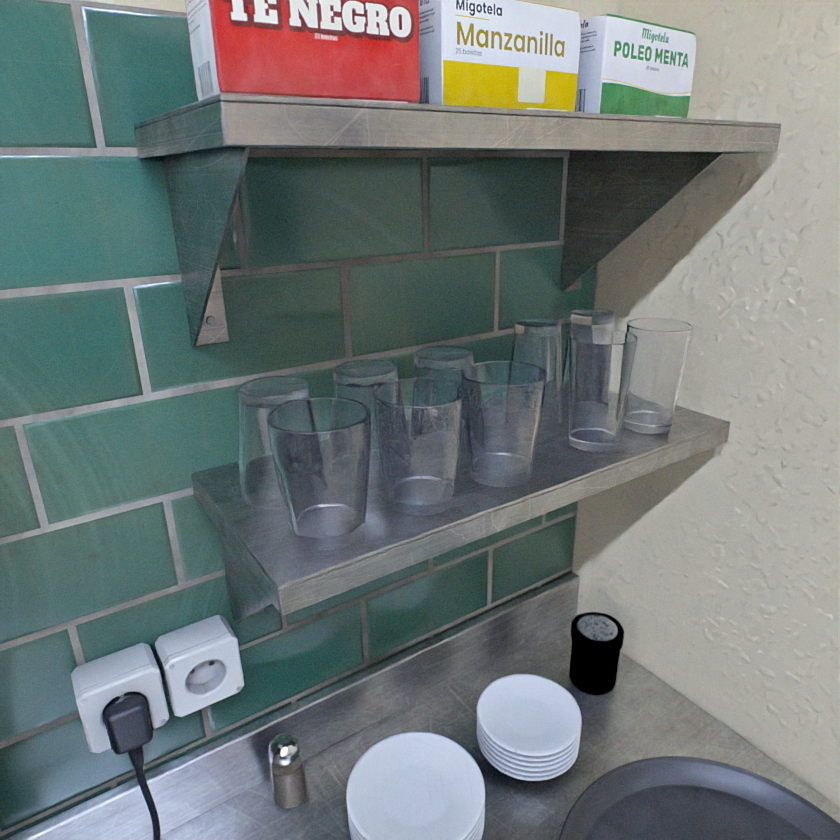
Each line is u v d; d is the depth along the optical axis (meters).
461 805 0.658
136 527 0.591
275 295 0.600
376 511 0.528
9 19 0.437
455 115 0.402
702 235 0.703
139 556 0.601
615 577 0.929
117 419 0.553
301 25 0.386
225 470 0.607
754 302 0.671
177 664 0.605
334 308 0.638
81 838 0.632
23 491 0.528
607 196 0.716
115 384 0.544
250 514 0.526
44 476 0.534
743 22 0.620
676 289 0.744
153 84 0.495
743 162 0.649
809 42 0.577
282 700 0.750
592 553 0.958
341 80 0.408
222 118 0.328
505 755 0.728
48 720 0.598
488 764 0.763
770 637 0.740
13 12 0.437
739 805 0.703
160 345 0.555
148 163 0.509
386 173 0.627
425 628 0.851
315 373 0.648
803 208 0.611
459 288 0.717
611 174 0.705
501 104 0.481
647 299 0.780
